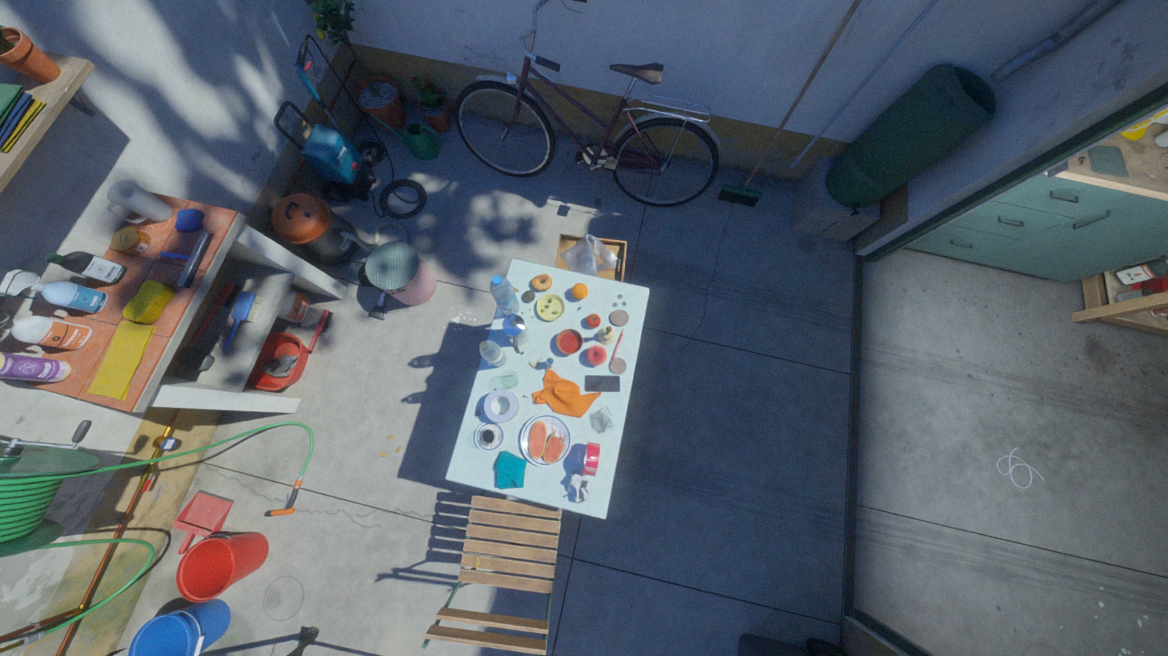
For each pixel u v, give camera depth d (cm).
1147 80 123.6
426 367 227.3
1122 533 210.0
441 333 233.1
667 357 232.0
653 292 243.3
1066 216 191.3
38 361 127.5
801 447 219.3
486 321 235.8
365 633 190.4
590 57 213.1
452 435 217.1
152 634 172.8
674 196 262.8
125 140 147.5
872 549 205.5
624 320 158.6
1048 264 227.6
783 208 262.1
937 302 245.6
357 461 212.3
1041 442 222.8
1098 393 231.5
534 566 161.2
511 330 139.7
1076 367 235.7
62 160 131.8
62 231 135.9
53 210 132.4
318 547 200.3
